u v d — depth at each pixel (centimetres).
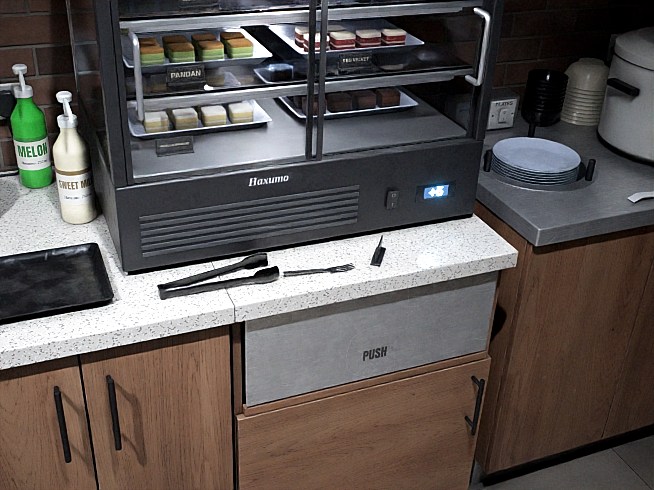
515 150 215.9
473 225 181.2
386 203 171.2
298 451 178.2
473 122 172.6
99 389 149.3
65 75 192.8
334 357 169.0
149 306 148.4
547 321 200.3
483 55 158.8
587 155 219.3
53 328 141.4
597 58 253.7
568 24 242.9
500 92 232.1
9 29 183.1
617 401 229.5
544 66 247.1
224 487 174.7
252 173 155.5
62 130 165.5
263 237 163.5
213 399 161.3
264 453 174.4
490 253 170.5
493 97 228.1
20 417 145.5
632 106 209.2
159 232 153.7
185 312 147.2
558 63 248.6
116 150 142.6
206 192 153.7
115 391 150.9
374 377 176.9
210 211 156.0
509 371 204.1
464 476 206.8
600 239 193.2
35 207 180.5
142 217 150.8
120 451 158.5
